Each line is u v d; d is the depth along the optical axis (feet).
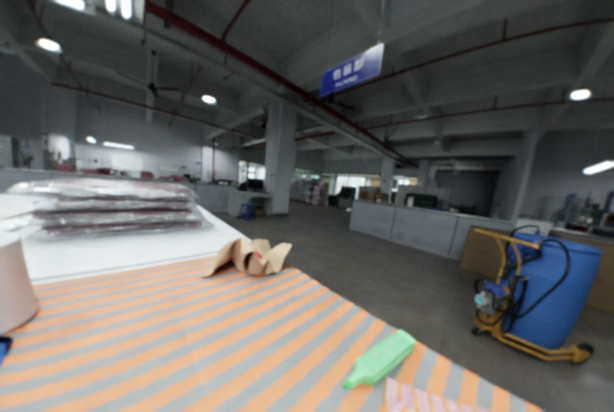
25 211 1.685
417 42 9.088
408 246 12.545
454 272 8.566
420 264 9.251
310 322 0.772
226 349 0.594
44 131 16.565
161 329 0.631
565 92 11.407
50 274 0.810
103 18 7.654
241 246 1.062
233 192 15.729
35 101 15.130
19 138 14.855
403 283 6.993
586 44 8.243
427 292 6.447
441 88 15.524
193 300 0.817
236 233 1.963
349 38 11.146
